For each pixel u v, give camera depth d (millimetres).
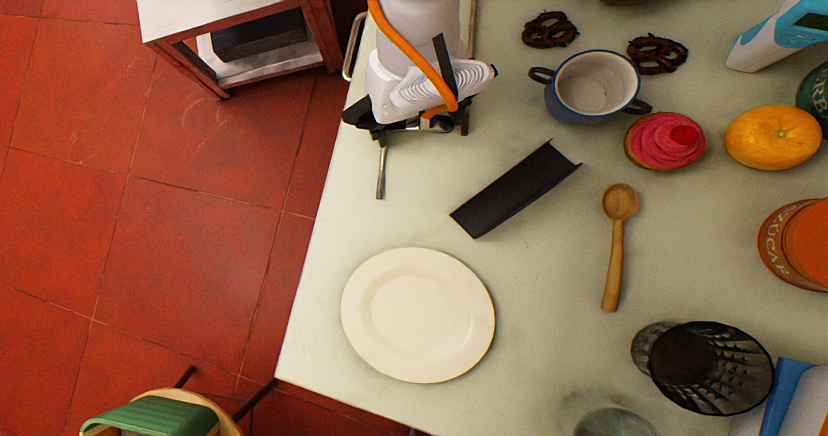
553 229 672
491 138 712
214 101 1668
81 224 1859
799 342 555
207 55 1537
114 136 1825
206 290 1632
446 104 561
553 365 660
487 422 688
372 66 638
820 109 537
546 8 692
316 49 1394
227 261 1609
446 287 718
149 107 1772
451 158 733
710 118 606
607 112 594
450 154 734
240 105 1628
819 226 509
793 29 498
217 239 1629
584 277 652
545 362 664
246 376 1554
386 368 738
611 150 649
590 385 640
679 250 610
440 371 707
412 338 734
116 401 1743
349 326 765
